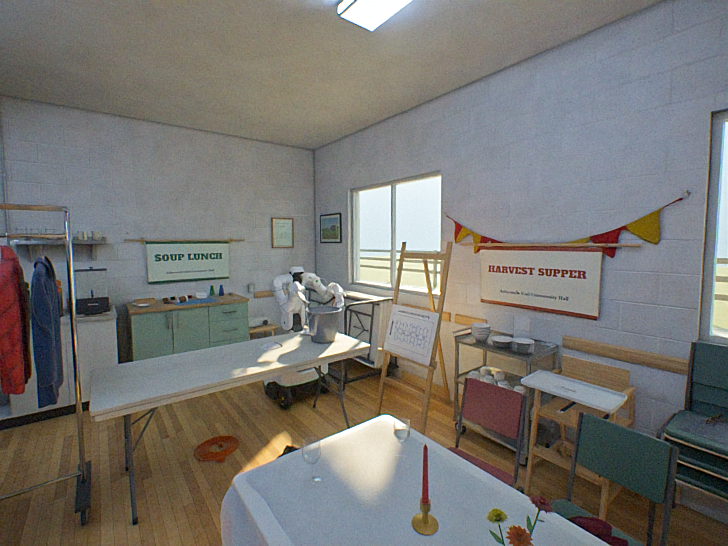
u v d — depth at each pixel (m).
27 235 1.916
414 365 3.845
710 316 2.004
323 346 2.832
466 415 1.948
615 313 2.322
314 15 2.167
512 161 2.840
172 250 4.215
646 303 2.188
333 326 2.901
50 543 1.851
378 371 3.798
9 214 3.378
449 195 3.359
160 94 3.313
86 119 3.693
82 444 2.110
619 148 2.261
